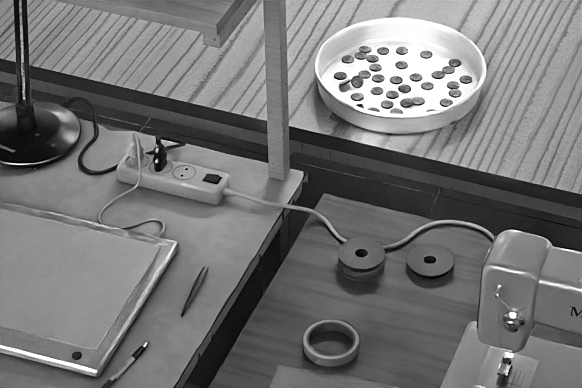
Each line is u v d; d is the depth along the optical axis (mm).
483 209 3865
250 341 2442
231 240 2573
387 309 2496
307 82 2881
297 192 2682
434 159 2695
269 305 2506
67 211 2636
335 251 2608
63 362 2328
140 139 2793
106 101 2931
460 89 2856
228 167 2727
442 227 2654
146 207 2642
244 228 2597
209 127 2869
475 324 2395
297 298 2519
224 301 2457
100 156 2755
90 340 2361
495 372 2313
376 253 2560
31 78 2956
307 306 2504
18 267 2493
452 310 2493
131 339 2392
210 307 2447
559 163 2682
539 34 3000
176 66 2927
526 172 2664
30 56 2959
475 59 2879
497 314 2188
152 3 2263
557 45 2969
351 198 3904
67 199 2662
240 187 2682
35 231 2563
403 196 3909
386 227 2656
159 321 2423
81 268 2490
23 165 2715
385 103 2819
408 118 2715
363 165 2780
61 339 2363
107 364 2351
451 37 2929
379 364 2400
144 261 2501
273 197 2660
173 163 2679
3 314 2408
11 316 2404
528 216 3844
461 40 2910
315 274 2564
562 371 2315
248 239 2574
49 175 2714
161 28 3030
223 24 2244
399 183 3950
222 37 2252
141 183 2674
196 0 2268
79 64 2936
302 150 2814
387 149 2721
